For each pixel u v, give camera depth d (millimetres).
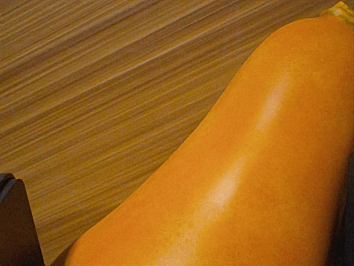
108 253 88
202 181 90
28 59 133
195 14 126
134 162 133
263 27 124
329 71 95
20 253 89
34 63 133
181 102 129
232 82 107
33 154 137
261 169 88
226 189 88
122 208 101
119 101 131
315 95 93
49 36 131
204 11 125
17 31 132
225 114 99
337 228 94
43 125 135
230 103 101
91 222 137
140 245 86
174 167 98
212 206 87
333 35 99
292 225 86
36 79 133
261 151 90
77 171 136
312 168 89
